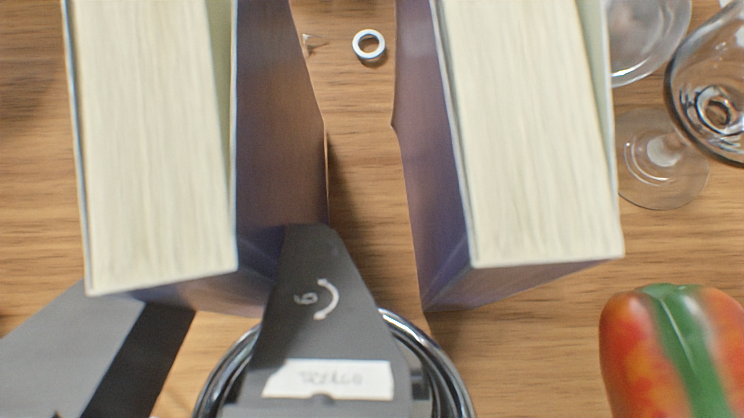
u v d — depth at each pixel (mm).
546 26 109
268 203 132
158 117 106
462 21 109
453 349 267
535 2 110
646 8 256
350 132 297
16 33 318
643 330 213
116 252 99
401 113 257
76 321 121
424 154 168
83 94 107
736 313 210
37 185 294
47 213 289
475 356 266
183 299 124
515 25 109
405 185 285
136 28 111
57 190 293
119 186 102
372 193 288
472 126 104
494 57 107
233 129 104
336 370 105
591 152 102
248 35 123
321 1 319
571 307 271
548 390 261
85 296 129
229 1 140
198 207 101
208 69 108
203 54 109
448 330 269
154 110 106
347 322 118
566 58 107
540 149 102
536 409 259
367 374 104
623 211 283
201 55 109
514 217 99
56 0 323
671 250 277
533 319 270
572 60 107
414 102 185
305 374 104
